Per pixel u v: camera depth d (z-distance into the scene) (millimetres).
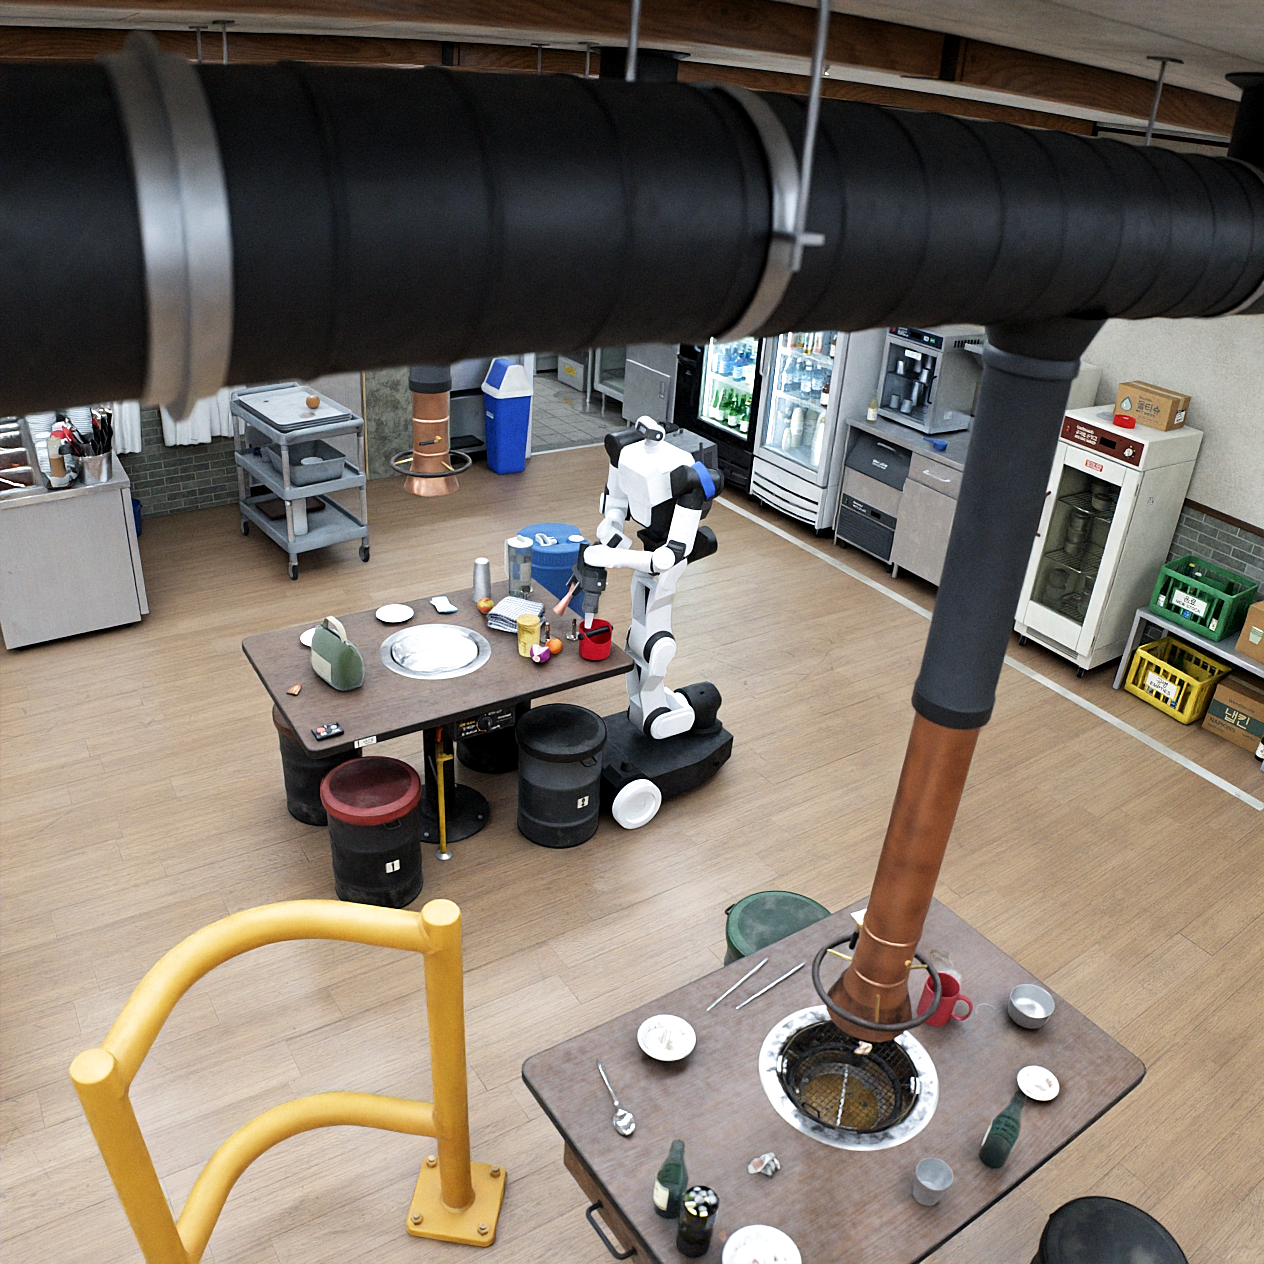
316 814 3827
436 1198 2518
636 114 838
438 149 734
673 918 3565
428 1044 3001
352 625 3762
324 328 747
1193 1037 3159
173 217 633
